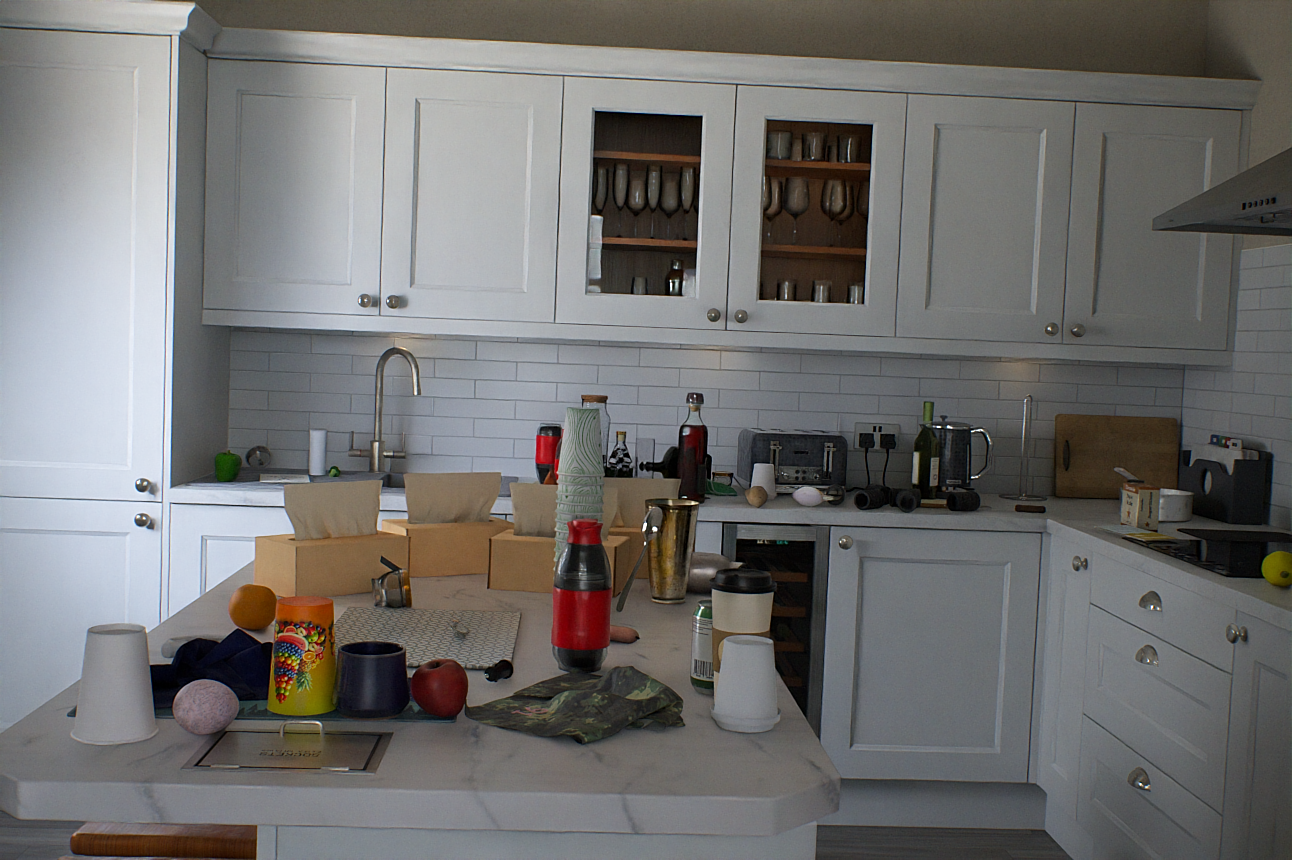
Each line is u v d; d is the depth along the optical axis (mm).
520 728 1610
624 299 4159
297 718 1616
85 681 1505
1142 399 4602
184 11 3723
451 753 1514
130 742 1502
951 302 4218
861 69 4114
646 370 4514
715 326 4178
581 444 2298
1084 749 3659
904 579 3970
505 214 4134
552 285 4146
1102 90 4161
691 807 1403
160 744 1503
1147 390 4601
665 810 1402
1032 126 4187
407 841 1437
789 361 4535
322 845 1433
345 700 1610
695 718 1695
